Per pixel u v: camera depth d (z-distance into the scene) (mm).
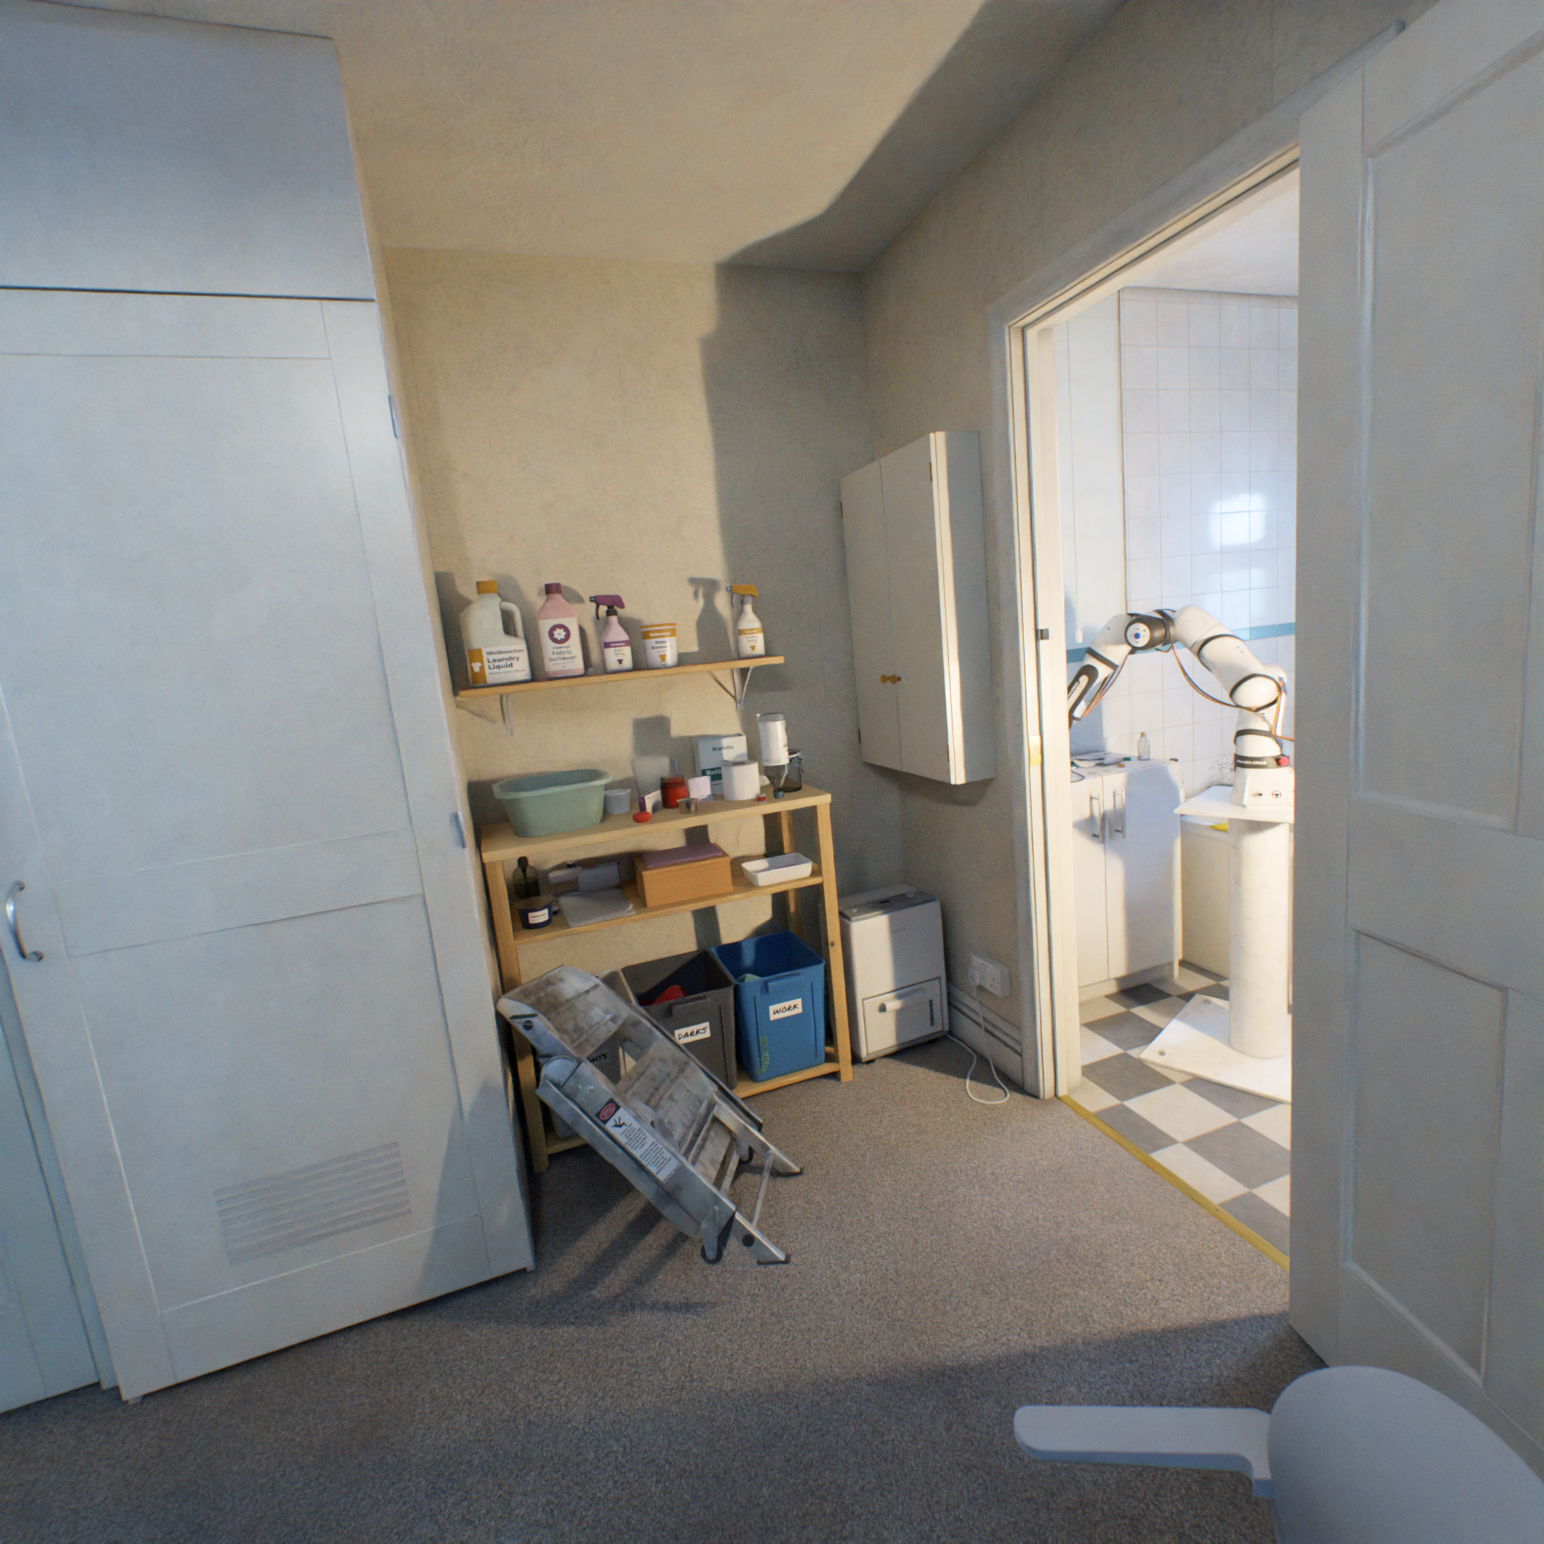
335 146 1438
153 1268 1566
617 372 2364
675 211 2102
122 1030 1499
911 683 2360
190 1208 1575
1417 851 1130
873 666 2572
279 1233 1635
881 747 2603
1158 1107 2208
